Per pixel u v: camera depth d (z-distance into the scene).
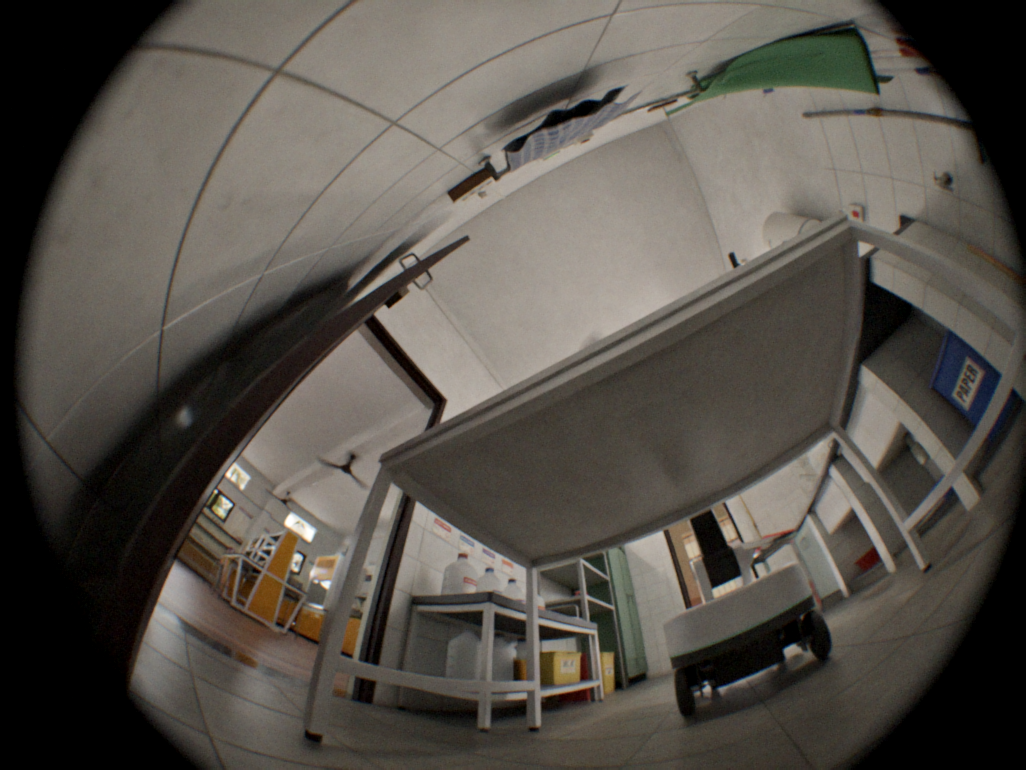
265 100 0.078
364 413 4.378
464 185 0.779
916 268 0.293
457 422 0.677
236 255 0.209
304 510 6.496
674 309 0.527
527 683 0.637
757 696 0.273
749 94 0.867
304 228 0.313
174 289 0.134
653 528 0.954
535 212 2.602
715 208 2.171
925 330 0.449
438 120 0.291
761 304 0.510
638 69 0.371
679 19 0.161
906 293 0.354
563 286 3.020
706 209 2.322
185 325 0.192
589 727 0.486
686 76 0.475
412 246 1.523
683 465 0.788
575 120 0.412
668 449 0.743
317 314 1.044
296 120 0.120
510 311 3.171
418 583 1.177
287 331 0.797
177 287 0.137
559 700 1.191
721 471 0.823
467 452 0.733
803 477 2.349
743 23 0.141
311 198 0.257
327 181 0.251
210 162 0.080
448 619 1.133
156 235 0.073
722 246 2.456
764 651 0.435
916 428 0.393
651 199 2.483
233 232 0.172
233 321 0.333
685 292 3.019
